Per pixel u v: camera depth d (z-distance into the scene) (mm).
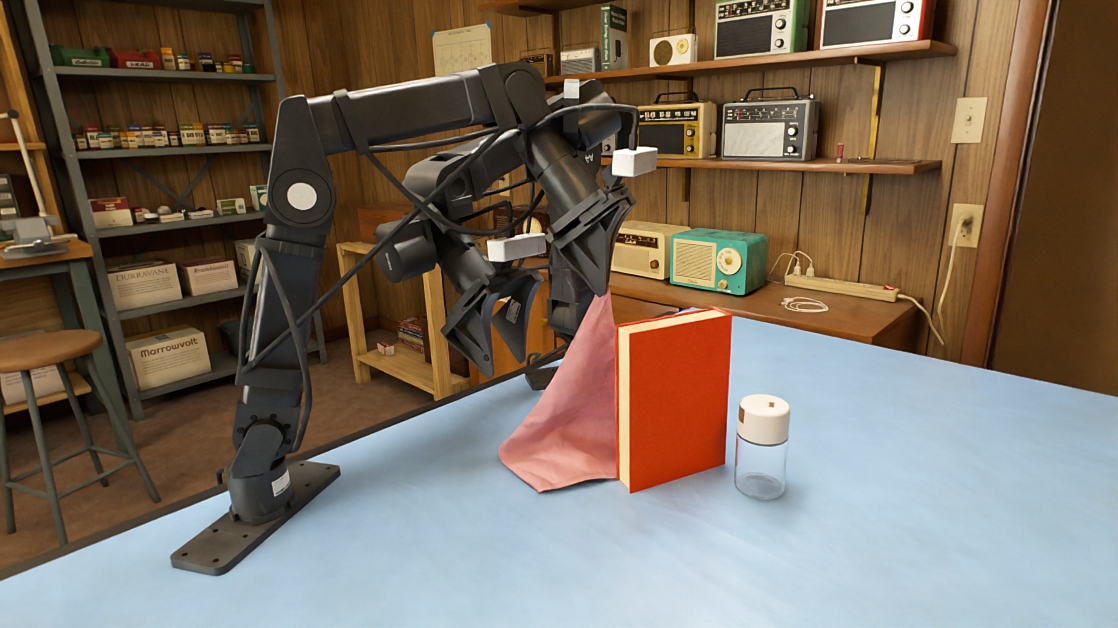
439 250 788
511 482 771
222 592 600
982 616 547
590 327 759
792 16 1642
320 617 566
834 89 1791
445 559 637
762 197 2018
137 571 631
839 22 1570
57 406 2820
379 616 565
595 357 773
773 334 1276
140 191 2917
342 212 3671
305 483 762
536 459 794
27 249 1991
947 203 1665
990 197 1585
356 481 783
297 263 637
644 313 1908
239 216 2934
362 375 3106
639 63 2216
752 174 2023
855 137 1783
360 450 858
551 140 699
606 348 775
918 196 1708
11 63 2294
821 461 800
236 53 3111
